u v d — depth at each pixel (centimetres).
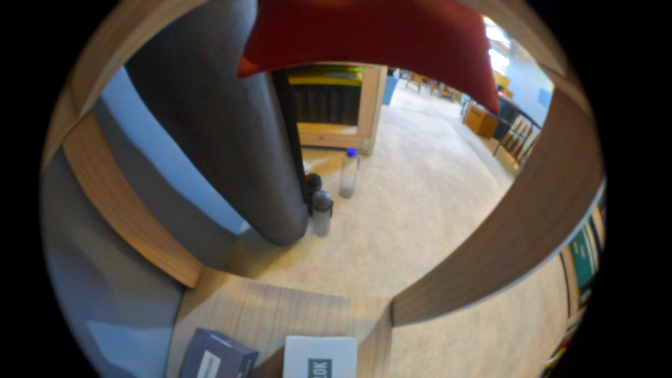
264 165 30.6
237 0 8.4
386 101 199.5
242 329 35.0
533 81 71.5
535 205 7.5
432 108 225.9
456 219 82.7
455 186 101.3
